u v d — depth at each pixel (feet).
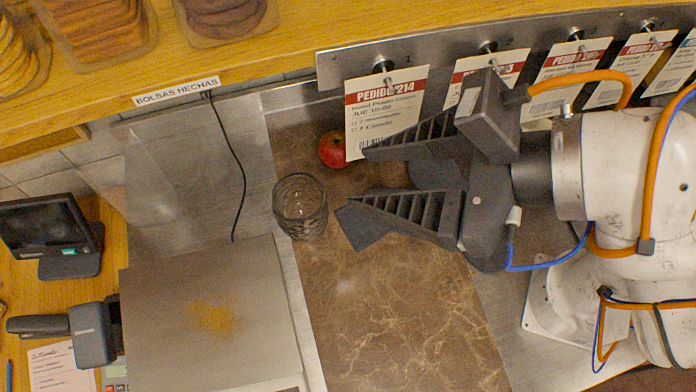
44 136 2.246
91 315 2.039
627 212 0.859
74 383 2.360
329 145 2.320
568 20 1.288
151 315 1.867
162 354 1.793
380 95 1.331
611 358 2.004
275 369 1.776
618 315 1.858
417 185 2.380
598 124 0.881
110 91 1.115
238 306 1.892
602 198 0.875
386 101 1.366
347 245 2.277
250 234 2.307
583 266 1.731
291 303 2.148
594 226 1.050
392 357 2.030
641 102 2.720
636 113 0.851
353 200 1.275
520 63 1.357
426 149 1.250
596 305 1.720
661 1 1.314
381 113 1.416
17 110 1.097
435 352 2.039
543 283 1.971
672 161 0.769
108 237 2.784
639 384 3.260
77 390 2.342
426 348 2.047
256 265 1.974
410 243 2.281
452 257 2.247
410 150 1.278
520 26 1.269
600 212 0.906
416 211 1.144
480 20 1.229
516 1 1.269
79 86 1.127
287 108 2.665
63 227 2.375
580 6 1.272
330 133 2.356
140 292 1.913
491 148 0.918
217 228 2.321
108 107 1.135
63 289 2.620
